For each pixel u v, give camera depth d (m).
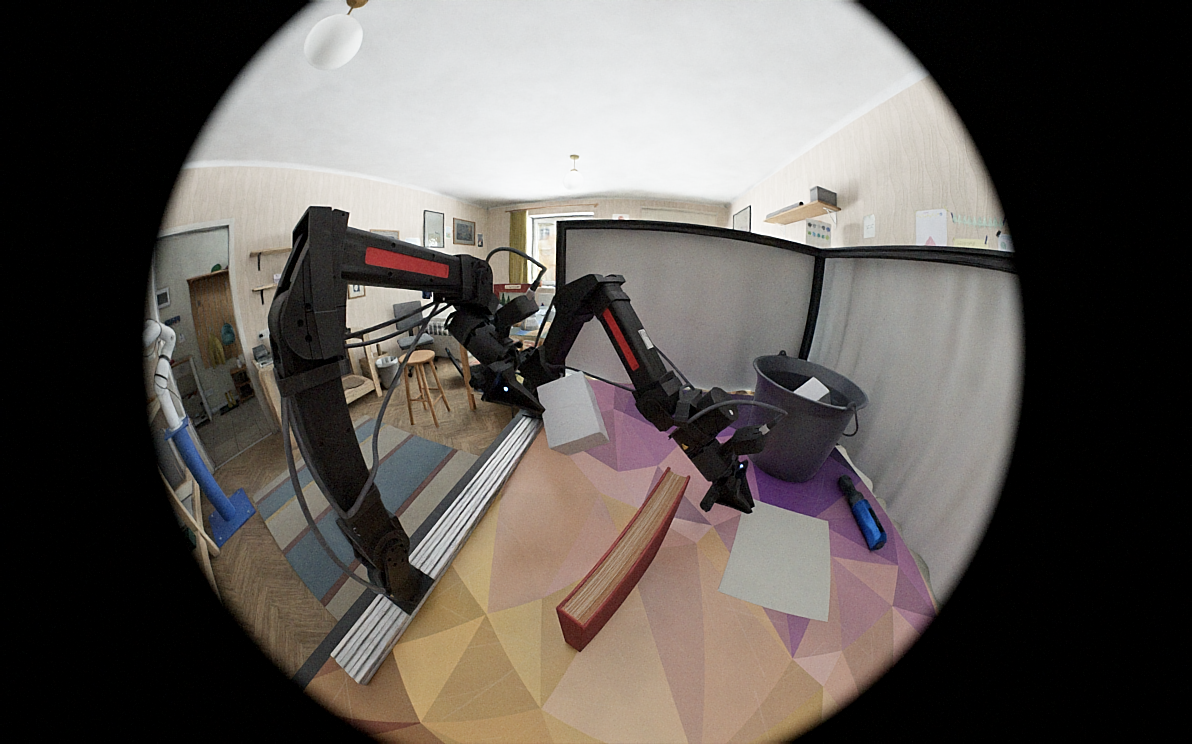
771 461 0.432
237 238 0.606
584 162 2.488
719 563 0.273
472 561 0.280
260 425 1.112
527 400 0.324
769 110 0.939
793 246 0.605
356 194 1.773
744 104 0.984
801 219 1.494
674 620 0.198
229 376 1.129
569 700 0.098
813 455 0.361
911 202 0.396
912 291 0.236
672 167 2.402
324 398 0.133
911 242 0.473
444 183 2.742
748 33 0.393
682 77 0.897
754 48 0.475
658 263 0.791
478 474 0.446
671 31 0.540
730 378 0.835
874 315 0.379
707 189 2.923
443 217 3.309
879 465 0.301
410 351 0.270
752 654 0.116
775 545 0.273
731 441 0.305
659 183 3.016
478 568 0.270
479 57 0.722
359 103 0.719
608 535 0.351
